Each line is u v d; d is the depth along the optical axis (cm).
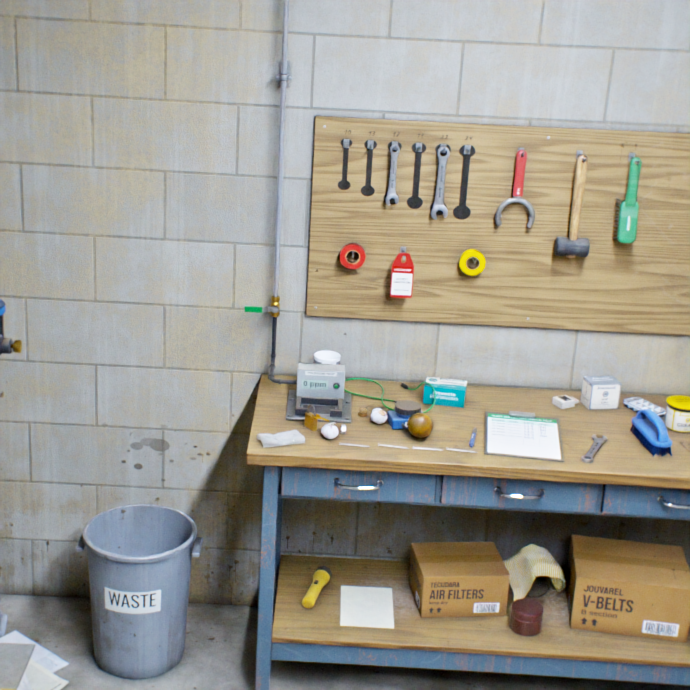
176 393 429.8
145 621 405.2
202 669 420.0
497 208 404.2
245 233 410.4
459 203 403.8
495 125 395.3
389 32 388.1
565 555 447.3
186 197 406.8
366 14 386.5
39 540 449.7
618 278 411.1
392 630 402.5
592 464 372.2
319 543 447.9
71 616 445.8
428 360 423.8
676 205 402.7
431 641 397.9
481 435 387.6
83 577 454.4
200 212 408.3
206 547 449.4
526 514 442.3
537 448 379.4
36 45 391.8
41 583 455.5
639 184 400.7
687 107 393.9
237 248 412.1
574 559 412.6
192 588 455.0
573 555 414.8
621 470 369.4
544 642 400.7
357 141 397.9
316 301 416.0
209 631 440.7
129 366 426.8
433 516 443.4
